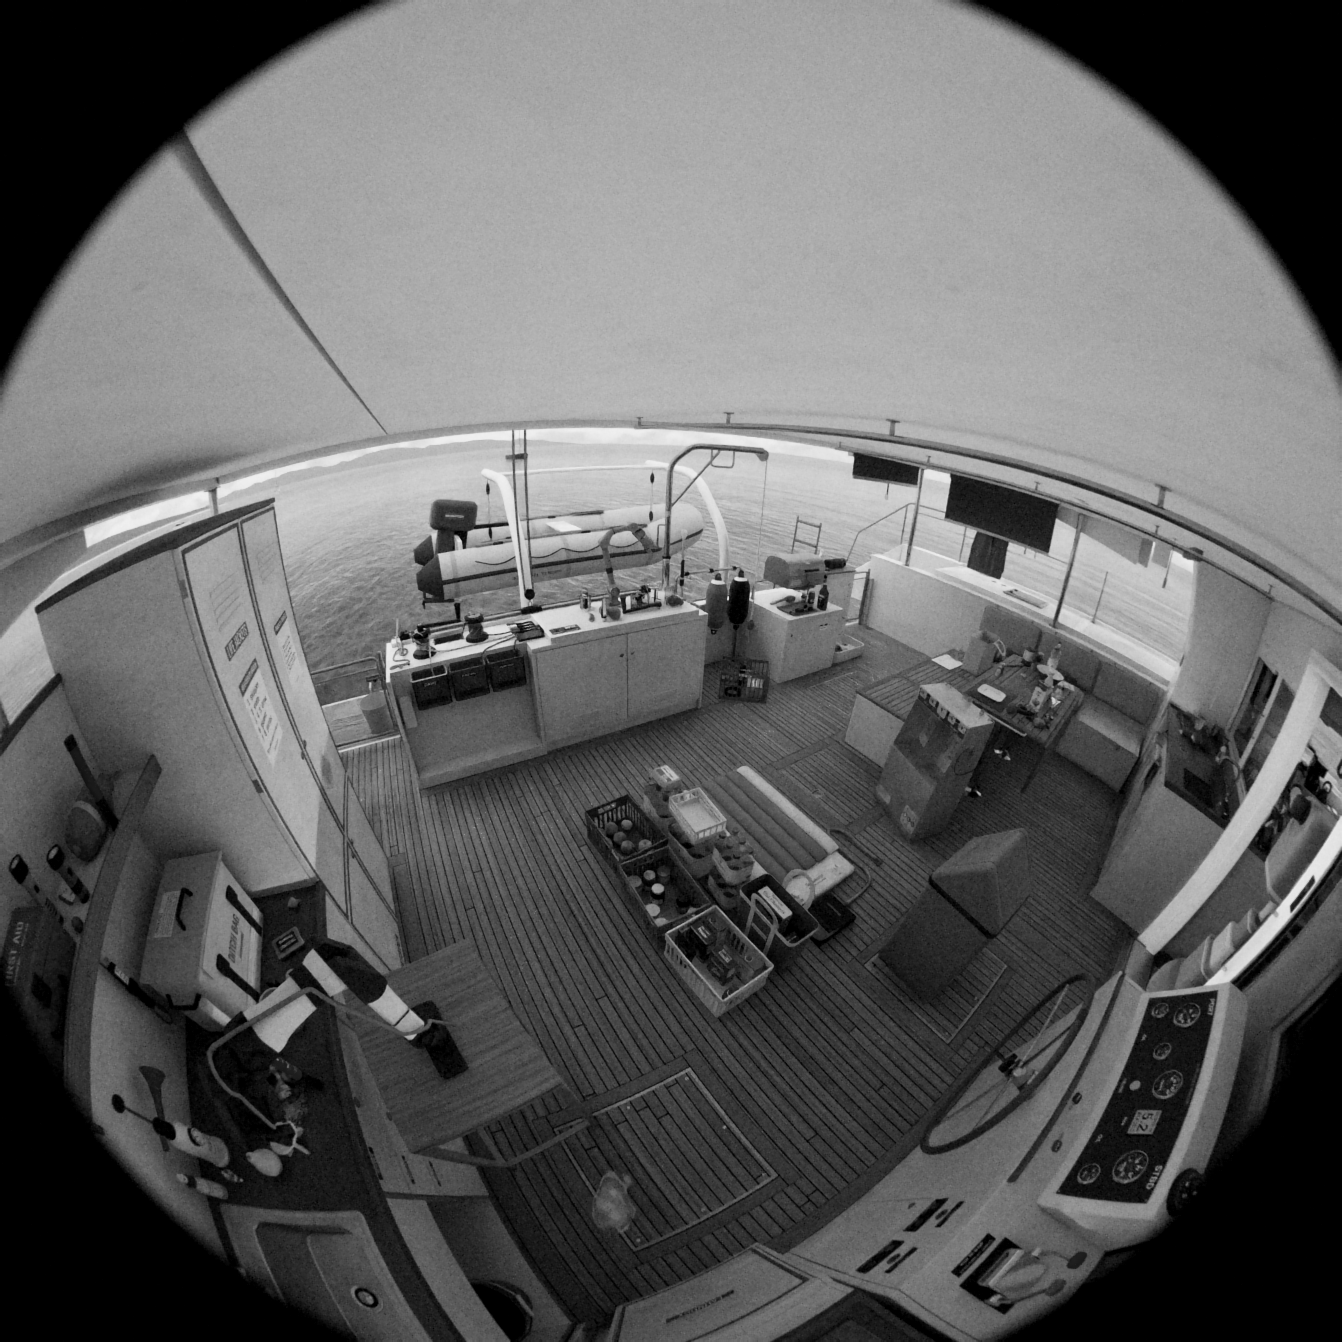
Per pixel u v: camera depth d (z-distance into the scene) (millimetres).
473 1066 684
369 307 235
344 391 541
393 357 418
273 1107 285
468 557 3574
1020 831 1379
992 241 116
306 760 1222
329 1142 390
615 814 2629
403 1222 312
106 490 389
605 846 2333
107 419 141
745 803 2630
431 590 3518
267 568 1094
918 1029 1409
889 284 218
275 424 630
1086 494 1409
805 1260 497
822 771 3033
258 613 993
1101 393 253
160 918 483
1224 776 1335
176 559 524
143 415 199
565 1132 998
